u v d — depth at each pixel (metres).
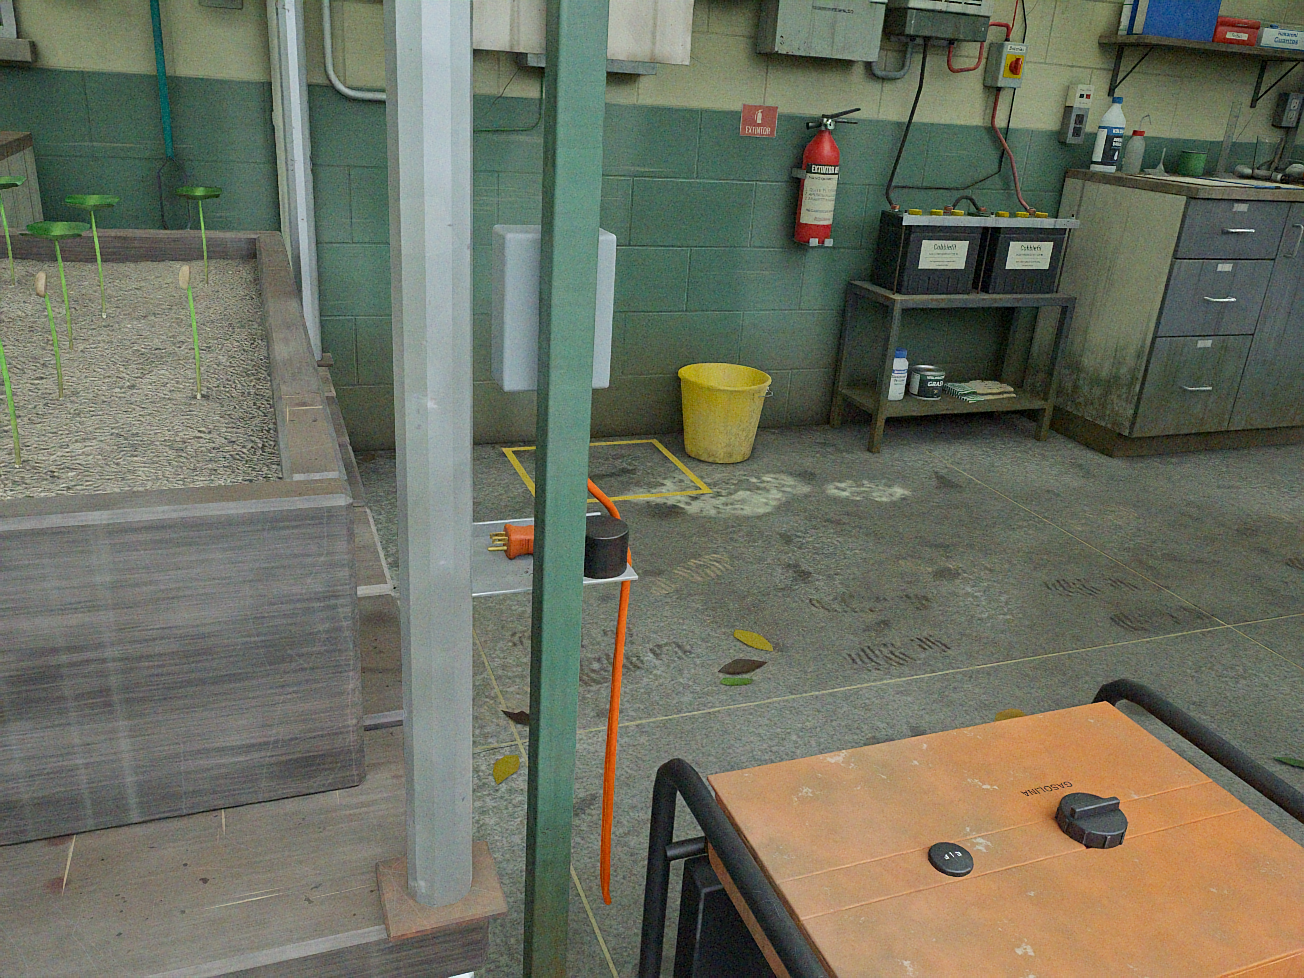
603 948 1.359
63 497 0.342
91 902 0.343
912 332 3.555
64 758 0.357
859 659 2.096
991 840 0.960
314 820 0.387
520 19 0.804
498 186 2.879
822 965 0.822
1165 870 0.937
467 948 0.356
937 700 1.973
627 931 1.387
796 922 0.860
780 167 3.158
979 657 2.136
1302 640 2.303
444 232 0.266
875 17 2.966
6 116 2.420
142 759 0.368
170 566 0.346
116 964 0.321
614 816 1.601
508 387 0.911
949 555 2.606
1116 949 0.845
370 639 0.511
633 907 1.428
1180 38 3.296
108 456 0.442
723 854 0.890
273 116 2.566
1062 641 2.224
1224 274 3.228
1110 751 1.106
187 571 0.349
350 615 0.376
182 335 0.636
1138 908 0.890
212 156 2.602
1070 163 3.530
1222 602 2.457
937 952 0.829
